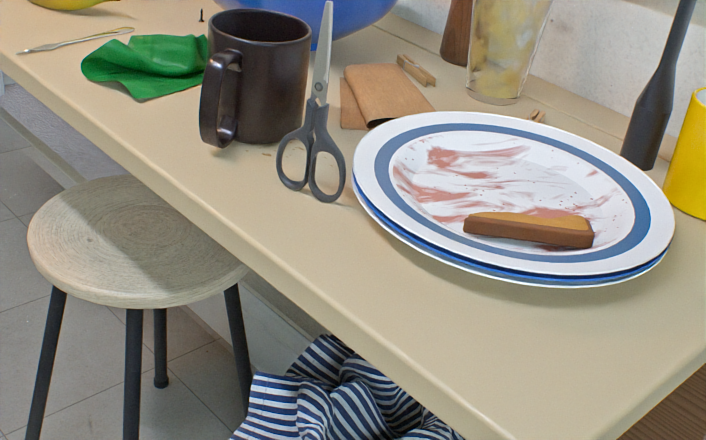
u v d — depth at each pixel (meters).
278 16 0.774
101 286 1.042
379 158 0.700
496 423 0.492
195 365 1.604
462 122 0.784
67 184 2.105
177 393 1.535
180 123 0.774
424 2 1.099
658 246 0.629
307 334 1.491
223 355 1.638
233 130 0.734
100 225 1.156
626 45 0.911
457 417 0.511
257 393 0.871
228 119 0.735
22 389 1.495
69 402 1.482
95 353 1.597
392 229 0.623
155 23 0.990
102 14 0.993
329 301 0.575
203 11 1.049
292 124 0.756
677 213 0.747
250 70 0.710
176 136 0.751
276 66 0.713
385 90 0.838
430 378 0.521
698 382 0.932
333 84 0.900
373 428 0.874
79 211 1.180
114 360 1.587
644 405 0.538
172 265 1.099
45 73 0.830
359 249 0.632
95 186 1.242
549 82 0.990
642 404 0.533
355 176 0.661
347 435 0.875
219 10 1.060
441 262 0.631
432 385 0.520
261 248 0.619
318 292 0.582
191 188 0.677
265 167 0.723
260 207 0.665
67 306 1.704
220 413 1.506
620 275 0.595
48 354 1.255
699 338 0.590
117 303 1.042
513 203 0.691
